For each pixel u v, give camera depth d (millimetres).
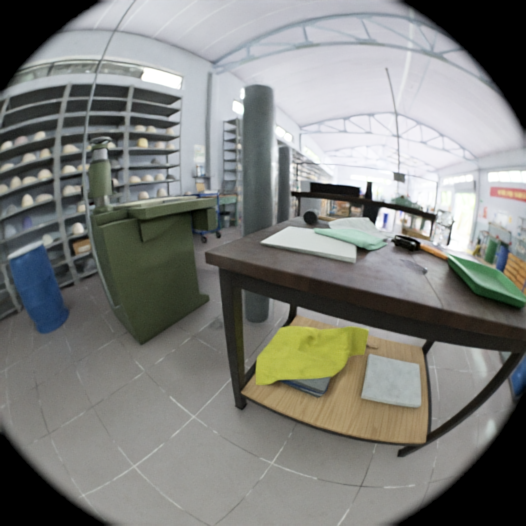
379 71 2600
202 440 528
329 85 4105
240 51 2469
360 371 645
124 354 935
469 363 528
